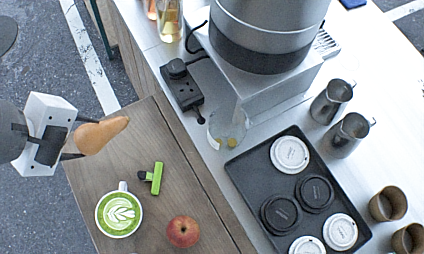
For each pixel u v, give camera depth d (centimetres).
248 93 69.5
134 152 76.0
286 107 83.0
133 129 78.6
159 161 75.4
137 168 74.3
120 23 110.6
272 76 71.8
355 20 99.9
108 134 63.5
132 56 118.1
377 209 67.5
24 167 48.9
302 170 75.7
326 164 77.1
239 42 64.3
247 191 72.9
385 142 80.6
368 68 91.2
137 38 91.0
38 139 48.0
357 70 90.5
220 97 83.7
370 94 87.1
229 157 76.7
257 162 76.1
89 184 72.0
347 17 100.2
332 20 98.9
